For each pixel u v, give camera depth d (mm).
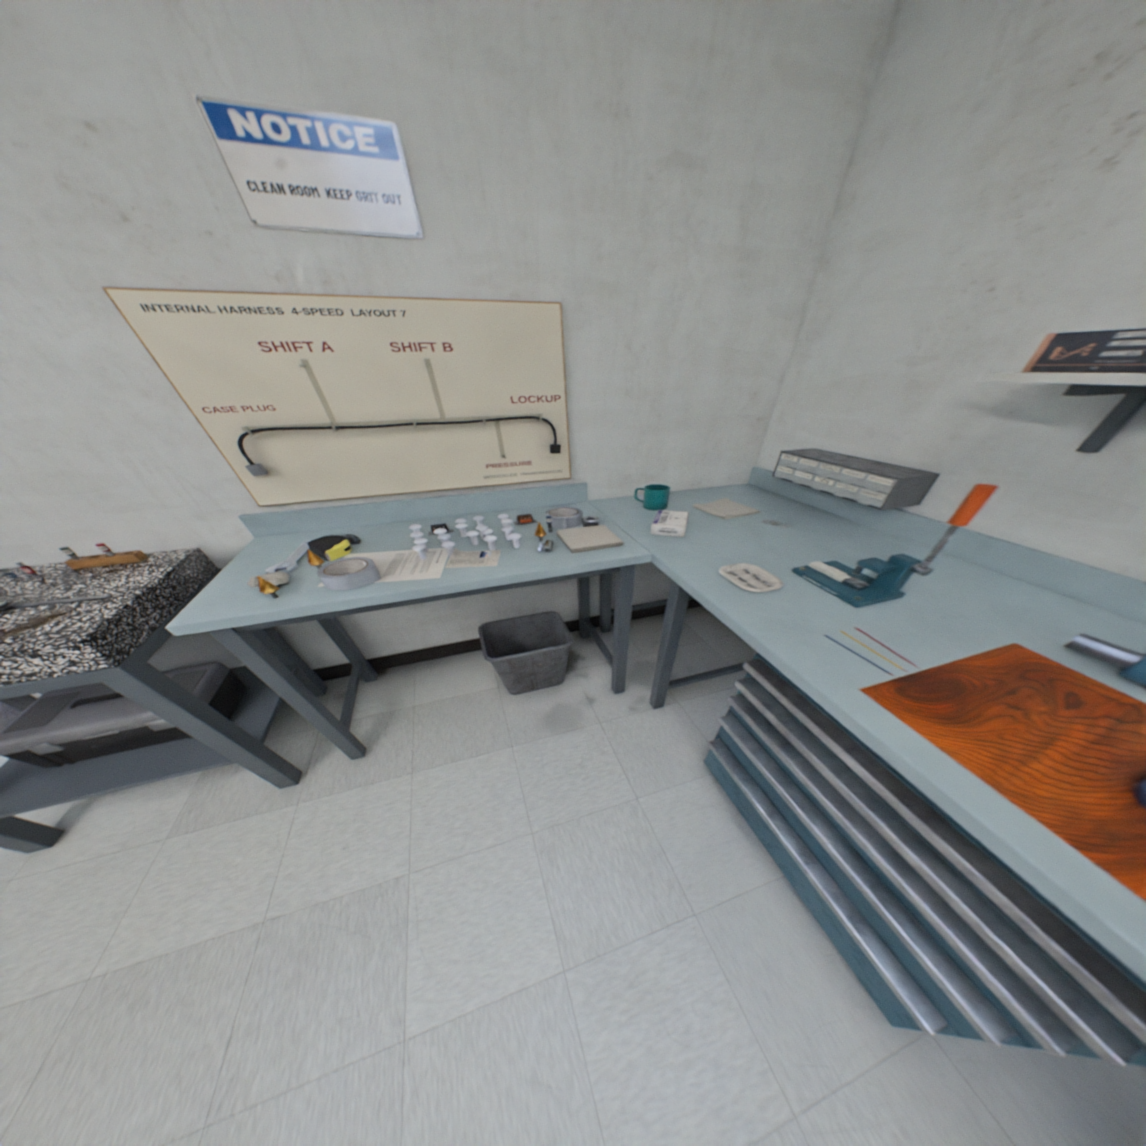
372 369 920
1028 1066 695
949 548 949
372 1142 633
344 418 969
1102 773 444
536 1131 641
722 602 773
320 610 794
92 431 860
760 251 1019
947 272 834
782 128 870
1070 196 660
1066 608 742
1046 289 712
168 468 947
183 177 675
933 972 547
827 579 823
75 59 578
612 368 1104
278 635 1298
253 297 782
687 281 1015
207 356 819
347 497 1100
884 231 919
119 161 646
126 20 570
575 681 1555
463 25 658
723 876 957
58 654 686
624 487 1389
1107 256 642
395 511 1171
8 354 749
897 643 655
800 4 756
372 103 683
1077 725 503
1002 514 856
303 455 996
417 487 1141
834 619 718
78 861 1001
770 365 1244
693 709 1422
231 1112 660
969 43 719
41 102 592
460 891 935
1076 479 740
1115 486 698
